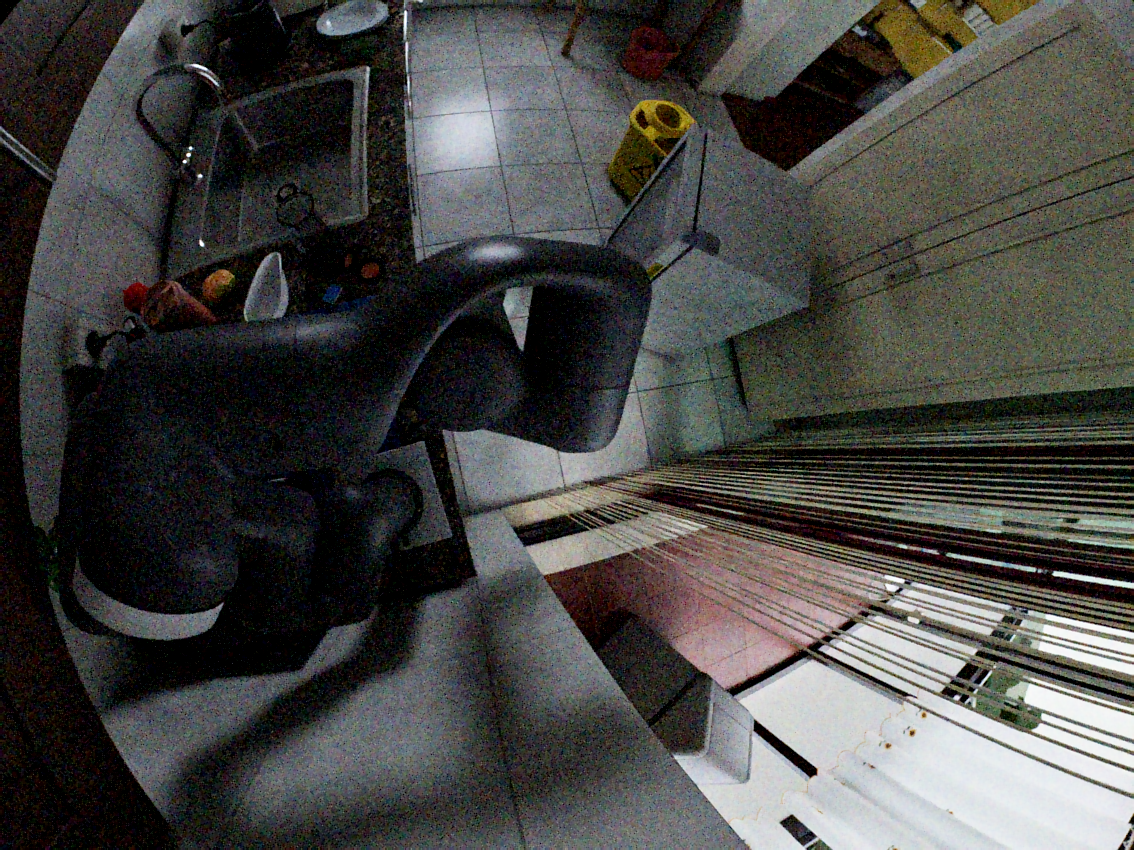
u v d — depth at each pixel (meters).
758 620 2.010
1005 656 0.166
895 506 0.531
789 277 1.039
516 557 0.909
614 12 1.839
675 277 1.137
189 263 0.597
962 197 0.662
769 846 0.860
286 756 0.269
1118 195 0.238
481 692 0.389
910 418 1.400
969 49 0.524
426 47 1.552
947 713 1.097
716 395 1.938
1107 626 0.221
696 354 1.913
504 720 0.335
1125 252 0.279
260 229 0.785
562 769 0.260
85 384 0.344
